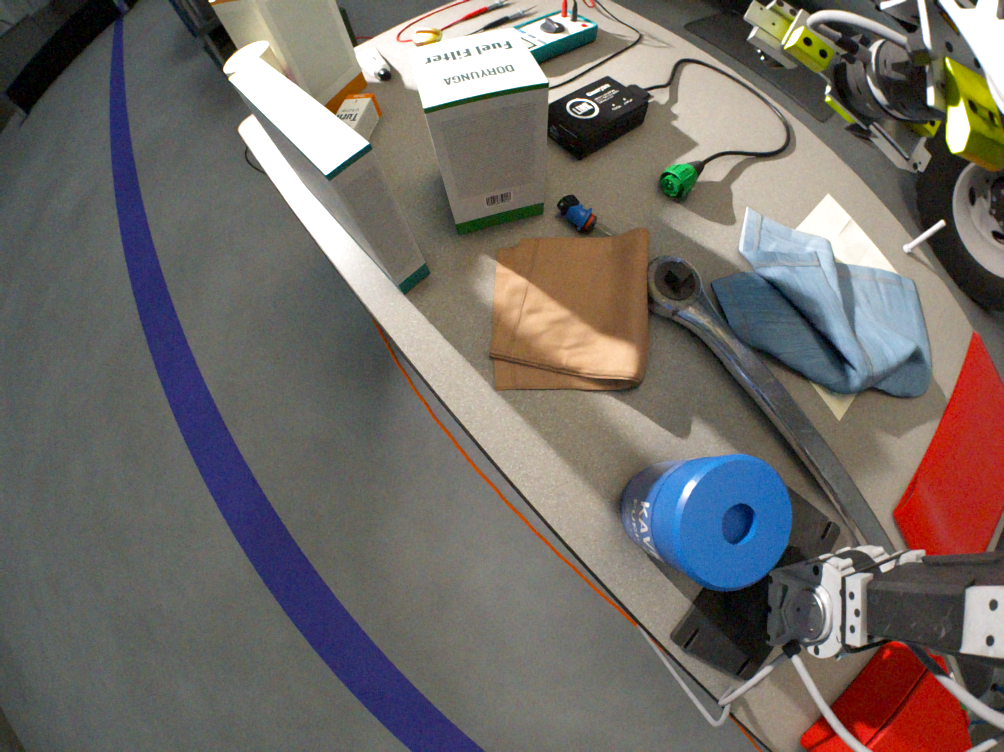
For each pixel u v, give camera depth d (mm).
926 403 407
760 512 236
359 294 464
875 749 211
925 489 369
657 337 440
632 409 424
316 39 406
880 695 269
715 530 235
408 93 541
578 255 454
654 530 278
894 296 438
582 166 493
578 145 473
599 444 418
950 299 440
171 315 1300
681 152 498
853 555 237
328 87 488
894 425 404
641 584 384
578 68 543
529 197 438
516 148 355
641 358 397
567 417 425
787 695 338
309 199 500
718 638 356
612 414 424
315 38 403
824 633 215
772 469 243
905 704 224
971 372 403
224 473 1158
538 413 427
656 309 431
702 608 365
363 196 295
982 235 1018
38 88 2438
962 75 77
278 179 514
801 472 400
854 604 189
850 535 379
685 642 367
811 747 287
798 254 444
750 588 333
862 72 149
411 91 542
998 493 352
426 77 290
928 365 413
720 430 415
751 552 230
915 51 85
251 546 1105
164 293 1326
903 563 196
